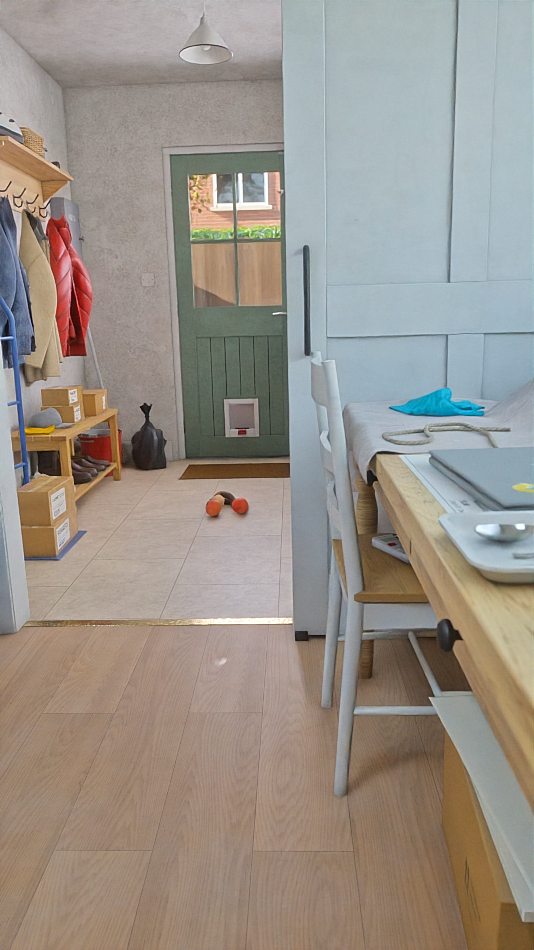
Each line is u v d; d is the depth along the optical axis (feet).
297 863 4.221
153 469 15.492
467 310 6.380
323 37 5.929
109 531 11.003
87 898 4.007
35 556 9.810
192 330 15.848
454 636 2.328
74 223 14.459
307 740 5.441
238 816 4.632
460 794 3.782
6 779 5.074
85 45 12.500
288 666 6.601
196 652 6.928
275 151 14.952
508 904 2.835
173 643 7.135
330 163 6.176
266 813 4.653
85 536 10.780
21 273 11.084
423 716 5.722
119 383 16.077
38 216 13.049
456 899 3.930
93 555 9.892
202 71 13.974
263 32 12.144
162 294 15.600
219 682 6.345
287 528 10.904
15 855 4.346
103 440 14.621
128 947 3.686
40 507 9.745
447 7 5.873
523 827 3.158
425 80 6.002
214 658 6.796
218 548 10.046
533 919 2.727
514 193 6.176
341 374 6.582
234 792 4.868
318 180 6.181
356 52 5.974
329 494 5.008
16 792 4.930
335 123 6.103
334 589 5.627
